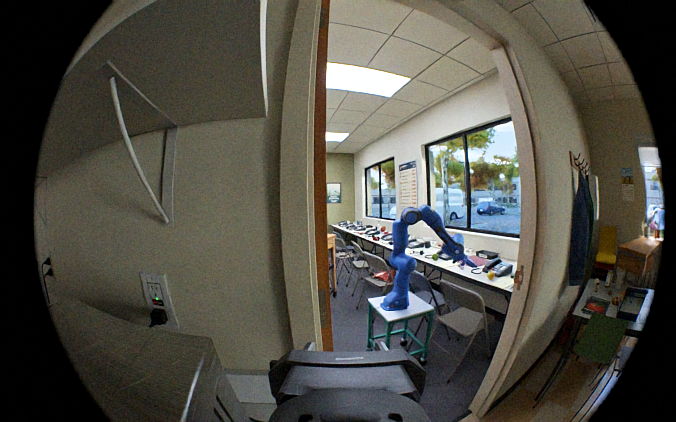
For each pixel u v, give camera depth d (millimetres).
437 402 957
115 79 76
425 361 1411
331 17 1190
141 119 195
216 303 305
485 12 553
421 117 3204
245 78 194
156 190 265
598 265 1081
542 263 622
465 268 1726
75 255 154
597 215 1035
